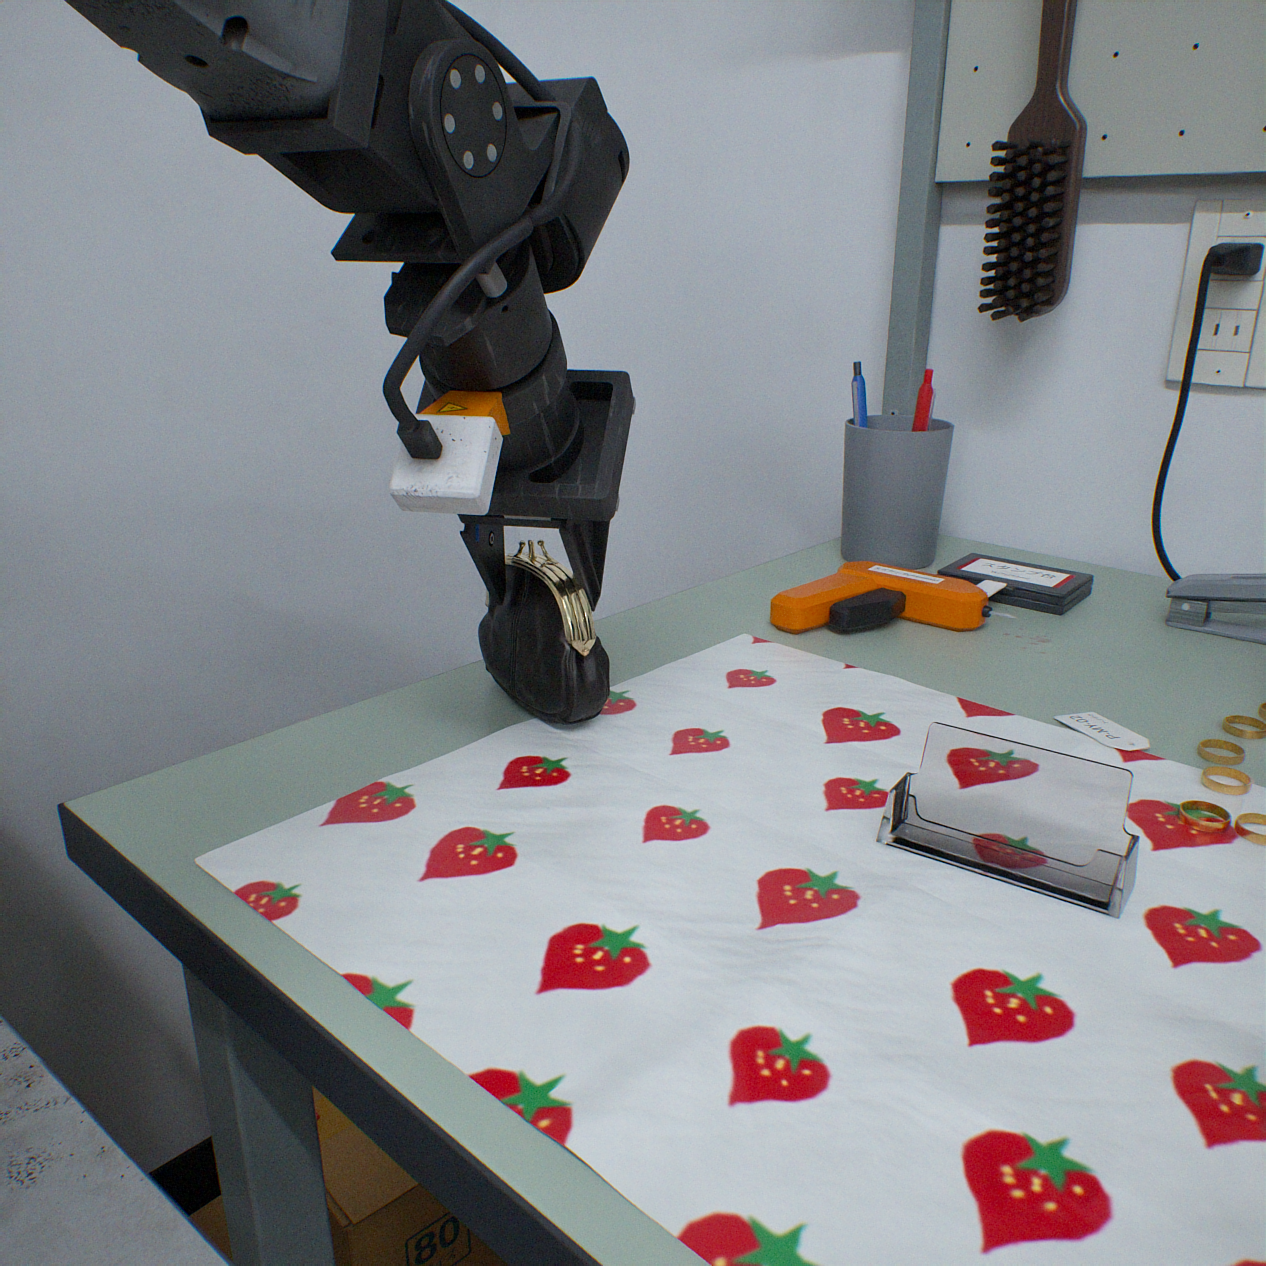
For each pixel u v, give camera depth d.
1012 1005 0.371
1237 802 0.502
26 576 0.959
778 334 1.034
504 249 0.377
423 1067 0.344
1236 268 0.726
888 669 0.658
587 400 0.526
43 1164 0.344
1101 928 0.411
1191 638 0.709
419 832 0.477
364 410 1.167
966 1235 0.286
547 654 0.557
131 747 1.068
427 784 0.518
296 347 1.092
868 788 0.514
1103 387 0.843
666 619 0.743
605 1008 0.369
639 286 1.136
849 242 0.959
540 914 0.420
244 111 0.333
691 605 0.771
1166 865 0.452
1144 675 0.650
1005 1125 0.320
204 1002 0.527
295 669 1.182
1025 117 0.763
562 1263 0.289
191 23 0.289
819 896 0.430
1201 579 0.713
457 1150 0.315
